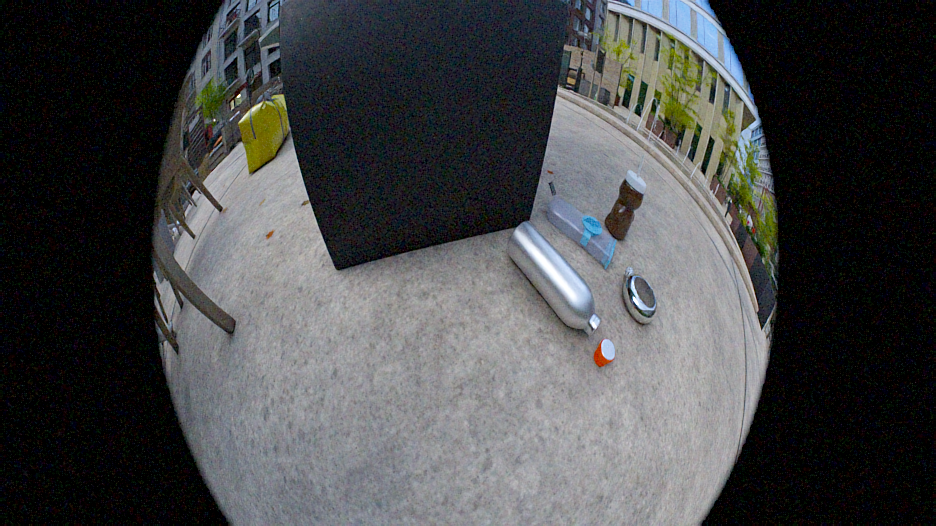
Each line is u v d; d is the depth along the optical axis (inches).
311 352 9.30
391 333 10.90
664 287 14.07
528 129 12.04
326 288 12.16
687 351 9.38
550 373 9.96
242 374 6.56
